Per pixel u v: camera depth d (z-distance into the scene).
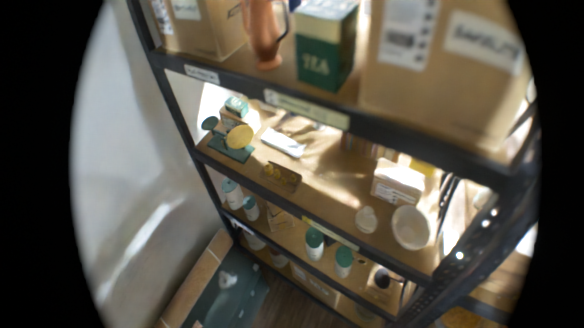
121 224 1.042
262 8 0.590
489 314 0.686
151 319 1.345
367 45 0.469
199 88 1.326
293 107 0.634
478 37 0.350
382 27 0.432
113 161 0.942
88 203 0.852
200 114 1.384
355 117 0.543
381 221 0.930
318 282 1.521
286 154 1.192
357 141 1.152
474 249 0.566
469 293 0.681
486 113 0.414
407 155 0.524
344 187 1.043
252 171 1.138
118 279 1.069
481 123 0.430
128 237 1.094
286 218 1.434
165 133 1.183
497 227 0.486
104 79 0.817
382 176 0.927
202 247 1.700
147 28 0.859
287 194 1.041
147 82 1.015
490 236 0.513
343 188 1.040
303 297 1.804
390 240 0.878
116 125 0.920
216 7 0.675
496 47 0.340
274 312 1.749
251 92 0.694
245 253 2.054
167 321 1.225
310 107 0.600
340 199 1.006
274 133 1.271
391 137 0.520
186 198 1.439
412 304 0.926
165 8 0.751
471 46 0.365
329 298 1.582
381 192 0.970
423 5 0.372
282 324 1.694
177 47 0.850
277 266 1.840
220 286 1.476
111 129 0.901
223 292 1.452
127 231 1.083
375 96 0.528
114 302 1.055
